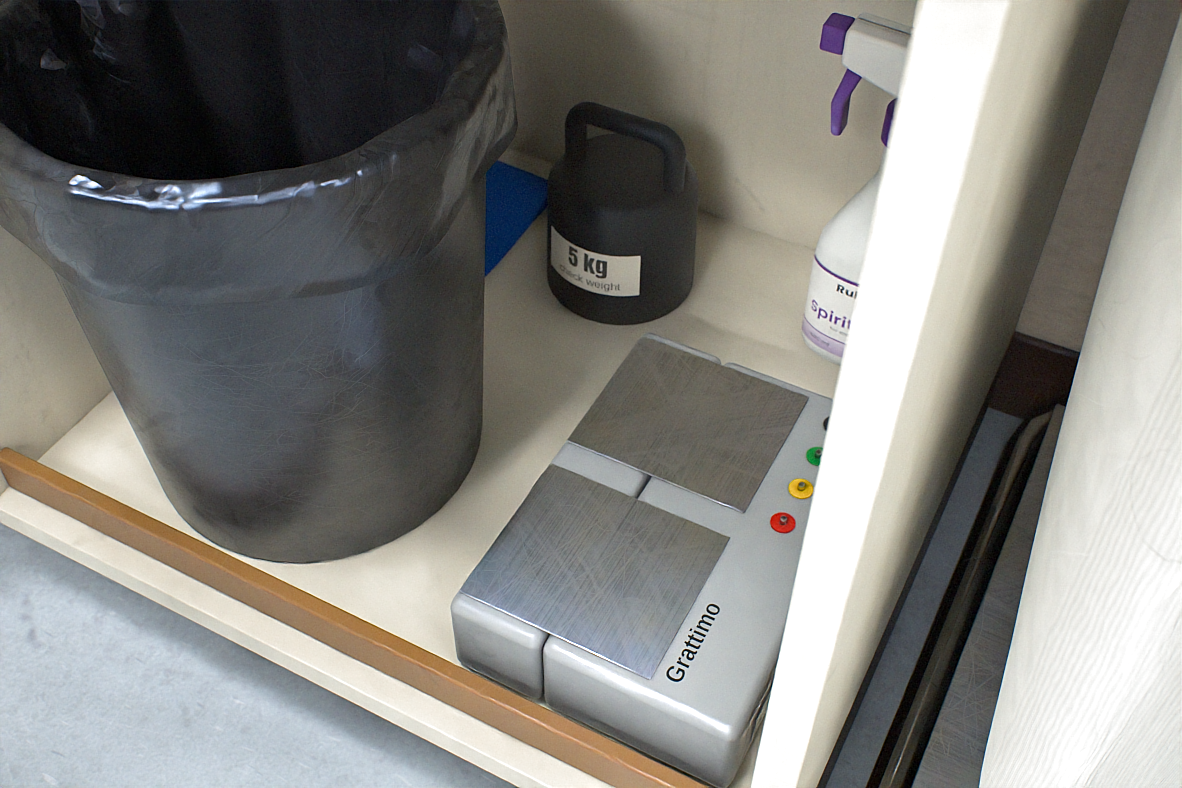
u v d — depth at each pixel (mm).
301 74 701
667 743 606
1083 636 429
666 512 658
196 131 707
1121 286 426
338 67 686
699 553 640
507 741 636
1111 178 769
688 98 859
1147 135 422
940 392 453
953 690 700
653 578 630
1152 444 380
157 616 802
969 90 271
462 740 636
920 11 264
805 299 858
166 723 751
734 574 633
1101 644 414
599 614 615
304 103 714
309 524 678
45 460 757
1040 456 815
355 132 714
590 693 610
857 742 747
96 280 524
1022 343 873
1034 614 495
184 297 525
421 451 678
